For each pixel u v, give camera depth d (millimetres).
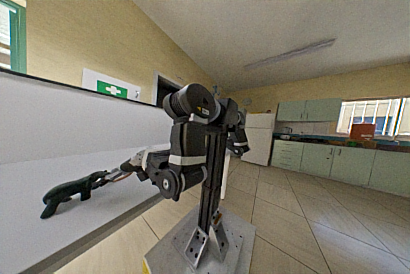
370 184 1399
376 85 1670
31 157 500
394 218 926
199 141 190
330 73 1921
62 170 421
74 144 608
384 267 568
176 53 1476
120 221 237
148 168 210
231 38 1313
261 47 1424
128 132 841
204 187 350
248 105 2875
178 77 1559
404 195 1285
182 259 313
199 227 364
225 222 445
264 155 2022
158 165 195
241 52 1539
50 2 636
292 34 1209
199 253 322
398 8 909
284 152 1964
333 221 852
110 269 495
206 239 327
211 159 335
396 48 1308
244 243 367
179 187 147
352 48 1349
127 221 259
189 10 1026
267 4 939
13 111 451
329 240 696
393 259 609
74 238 183
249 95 2861
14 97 449
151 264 297
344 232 761
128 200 280
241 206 956
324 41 1262
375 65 1636
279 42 1327
